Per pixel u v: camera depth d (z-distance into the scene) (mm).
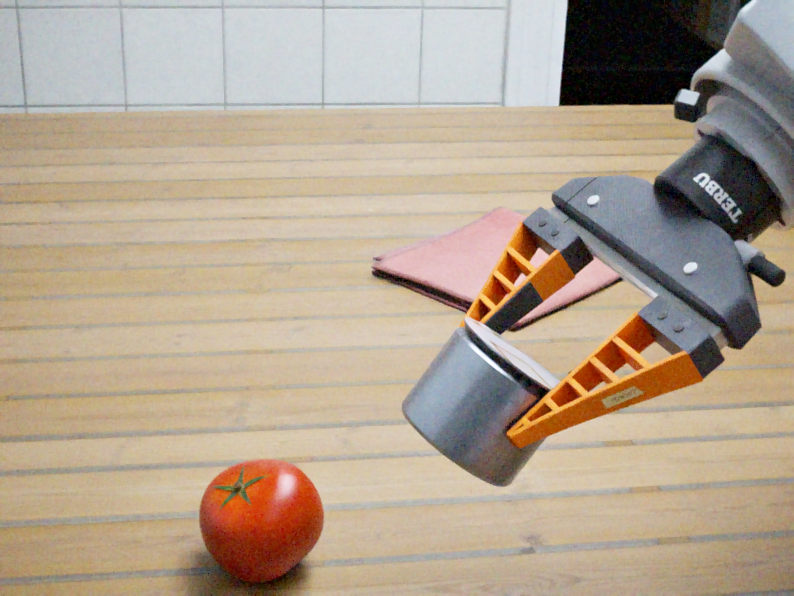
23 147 1285
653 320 522
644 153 1326
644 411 833
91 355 882
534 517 720
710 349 505
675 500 739
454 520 715
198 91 1939
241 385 849
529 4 1931
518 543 697
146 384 847
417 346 909
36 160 1250
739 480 761
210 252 1053
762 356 910
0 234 1075
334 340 914
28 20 1865
